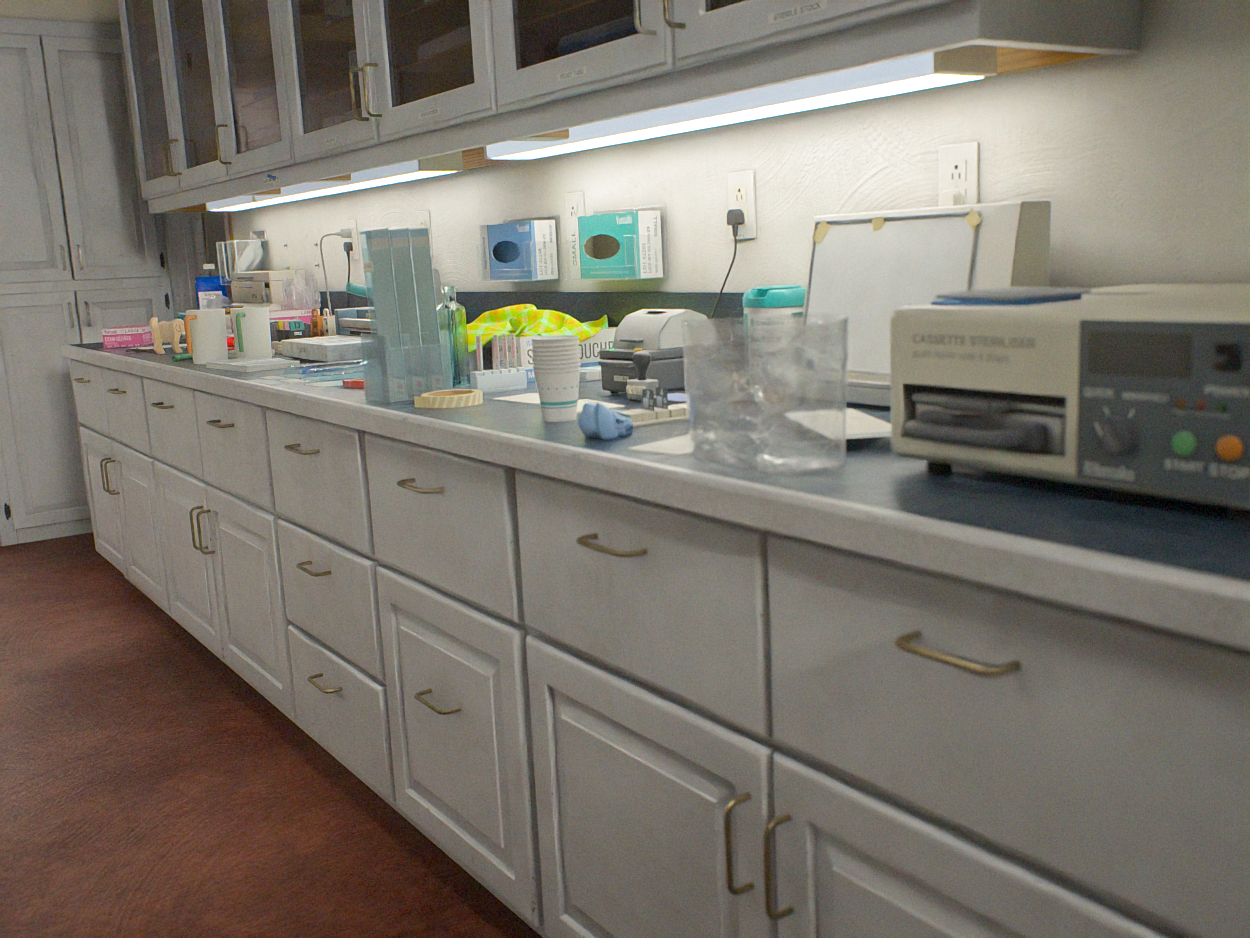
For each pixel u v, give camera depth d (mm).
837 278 1786
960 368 1155
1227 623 800
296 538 2449
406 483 1909
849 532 1083
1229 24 1377
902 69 1546
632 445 1484
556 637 1604
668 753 1434
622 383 1999
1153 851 895
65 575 4498
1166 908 893
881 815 1131
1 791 2633
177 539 3299
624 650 1467
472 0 2157
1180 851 876
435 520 1873
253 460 2616
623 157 2384
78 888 2201
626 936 1564
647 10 1744
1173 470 989
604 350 2022
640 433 1578
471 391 2010
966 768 1035
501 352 2328
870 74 1592
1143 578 846
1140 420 1007
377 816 2423
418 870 2202
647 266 2295
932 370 1184
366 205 3458
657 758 1451
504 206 2802
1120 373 1016
